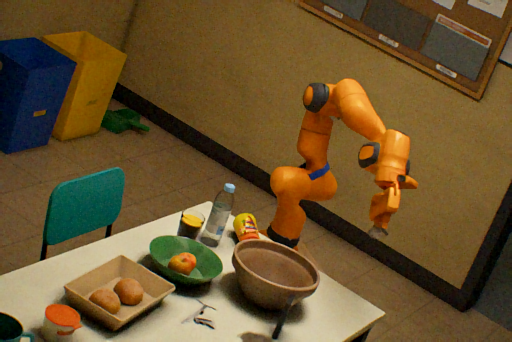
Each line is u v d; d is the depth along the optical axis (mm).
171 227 3874
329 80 5970
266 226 5911
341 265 5809
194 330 3357
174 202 5795
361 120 3844
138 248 3671
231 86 6287
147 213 5590
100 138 6169
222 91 6323
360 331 3709
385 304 5598
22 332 2725
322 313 3706
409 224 5875
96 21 6294
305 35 5997
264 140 6237
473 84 5556
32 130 5703
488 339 5642
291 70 6076
